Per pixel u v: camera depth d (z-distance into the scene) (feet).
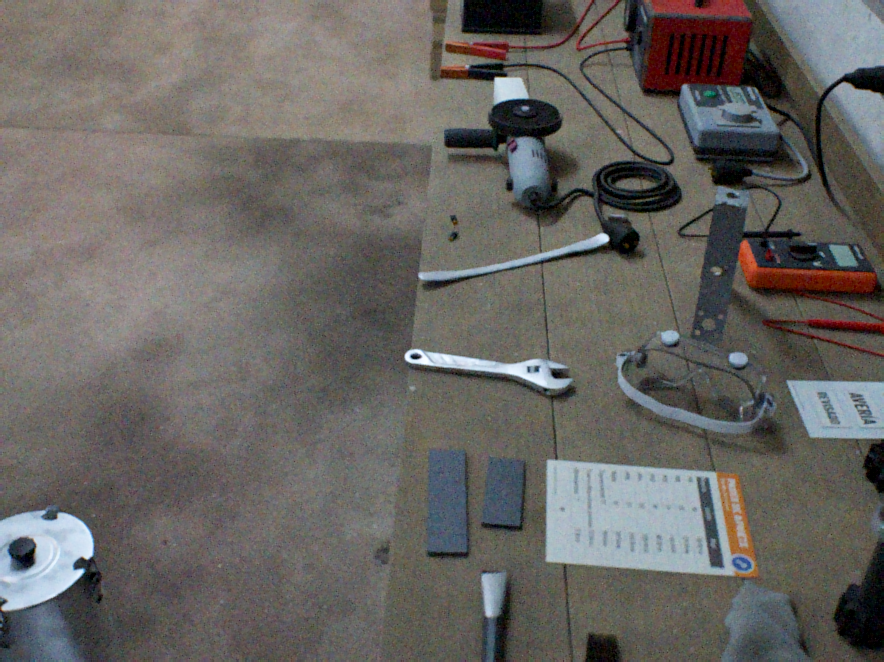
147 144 12.307
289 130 12.780
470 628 3.109
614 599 3.221
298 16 16.181
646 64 6.404
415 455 3.722
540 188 5.138
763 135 5.679
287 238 10.663
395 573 3.271
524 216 5.191
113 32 15.291
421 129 12.957
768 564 3.364
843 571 3.353
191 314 9.490
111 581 6.929
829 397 4.081
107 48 14.762
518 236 5.026
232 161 12.033
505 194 5.374
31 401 8.403
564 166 5.667
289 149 12.349
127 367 8.815
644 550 3.389
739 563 3.357
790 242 4.829
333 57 14.826
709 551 3.396
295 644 6.576
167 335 9.211
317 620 6.735
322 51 15.001
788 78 6.546
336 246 10.572
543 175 5.173
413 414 3.907
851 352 4.348
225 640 6.579
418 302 4.525
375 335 9.336
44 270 9.991
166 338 9.174
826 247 4.806
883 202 4.977
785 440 3.870
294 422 8.321
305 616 6.758
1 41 14.820
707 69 6.409
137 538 7.249
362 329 9.404
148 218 10.883
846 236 5.155
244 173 11.800
